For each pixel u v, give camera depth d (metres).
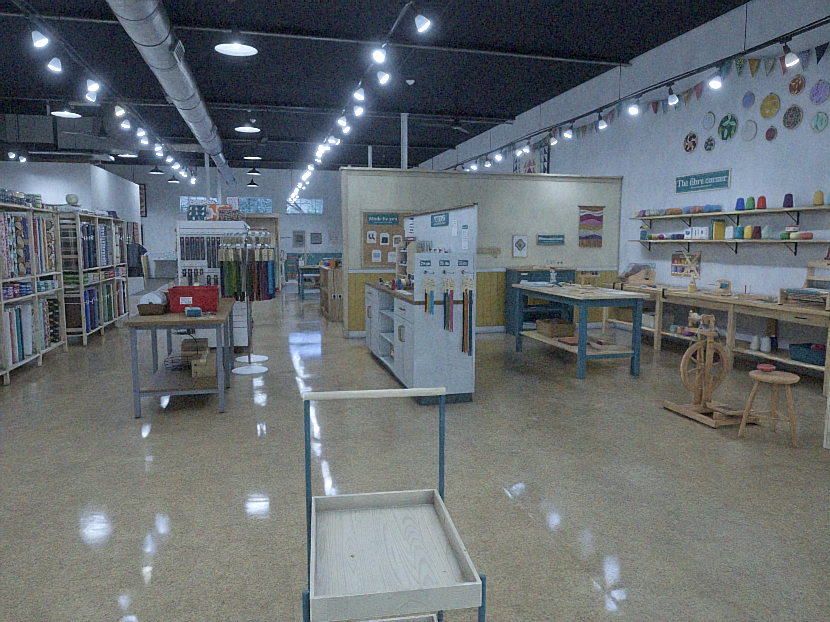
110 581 2.395
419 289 4.879
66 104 8.649
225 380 5.894
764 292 6.683
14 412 4.756
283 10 7.106
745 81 6.856
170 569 2.489
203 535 2.782
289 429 4.365
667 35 7.913
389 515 1.814
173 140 12.261
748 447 3.987
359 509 1.854
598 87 9.879
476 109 12.463
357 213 8.347
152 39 5.560
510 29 7.736
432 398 5.043
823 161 5.919
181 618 2.163
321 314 11.235
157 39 5.613
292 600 2.279
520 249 9.000
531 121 12.378
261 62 9.189
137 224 16.021
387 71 9.682
